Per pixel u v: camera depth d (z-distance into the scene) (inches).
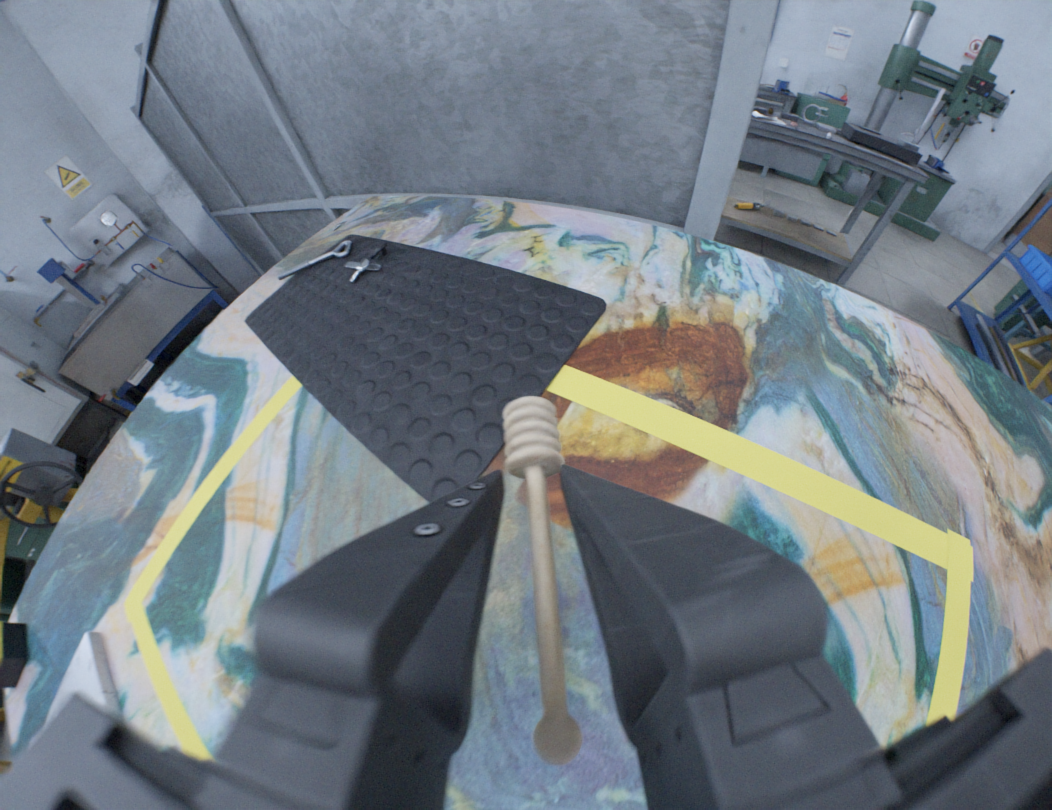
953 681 2.67
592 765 3.86
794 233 56.89
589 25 7.81
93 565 6.82
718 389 7.68
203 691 4.72
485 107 12.93
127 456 9.82
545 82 10.66
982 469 4.73
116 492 8.73
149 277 46.03
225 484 8.16
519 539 6.45
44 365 31.75
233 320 13.91
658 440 7.20
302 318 12.11
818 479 5.95
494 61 10.55
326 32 11.01
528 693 4.77
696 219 12.29
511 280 11.02
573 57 9.21
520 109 12.34
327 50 12.15
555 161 14.12
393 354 9.82
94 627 5.41
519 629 5.46
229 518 7.48
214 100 19.20
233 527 7.30
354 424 8.53
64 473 13.95
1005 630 2.61
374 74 13.05
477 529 2.76
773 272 9.98
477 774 3.94
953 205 59.86
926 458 5.44
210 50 13.39
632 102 9.88
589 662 4.96
